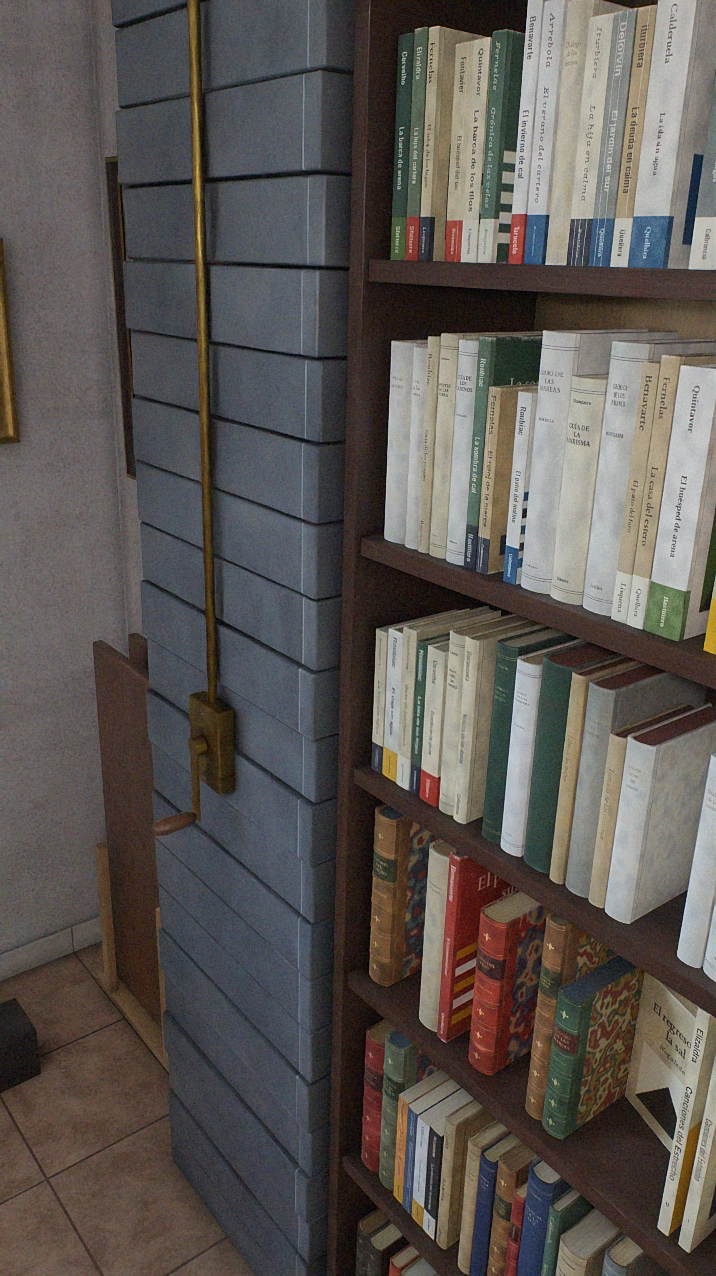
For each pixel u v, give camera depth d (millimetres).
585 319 1246
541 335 1091
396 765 1307
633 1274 1176
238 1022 1722
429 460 1137
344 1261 1696
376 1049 1492
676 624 918
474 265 999
